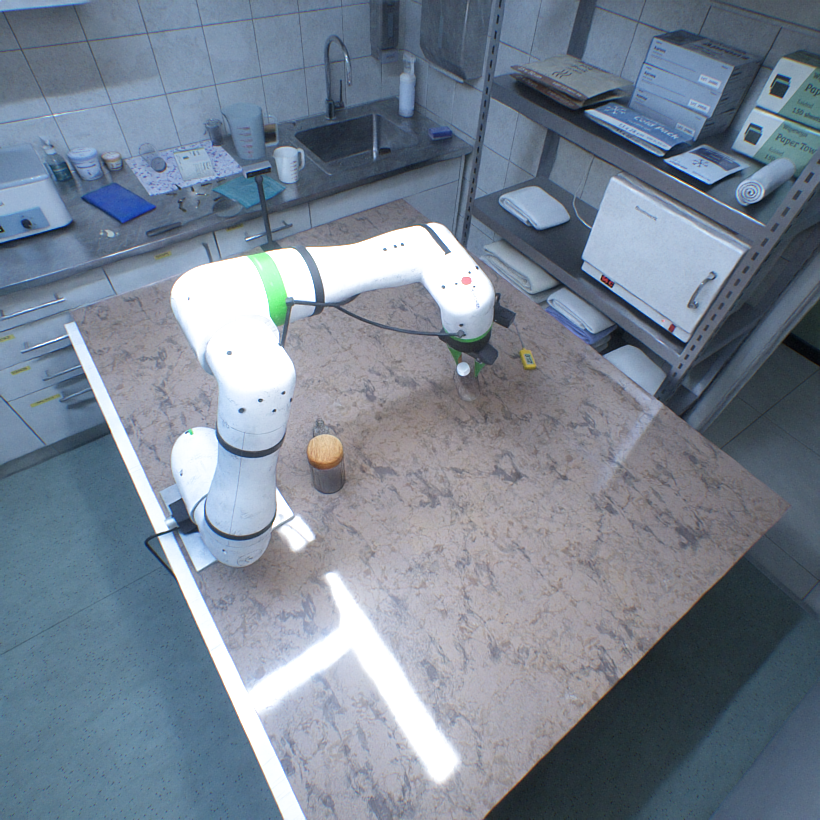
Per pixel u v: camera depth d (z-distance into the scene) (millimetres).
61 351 1861
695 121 1385
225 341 714
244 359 690
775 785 1436
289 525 1216
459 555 1190
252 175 1650
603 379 1563
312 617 1087
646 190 1397
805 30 1266
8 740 1593
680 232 1335
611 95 1540
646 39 1568
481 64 2114
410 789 910
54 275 1637
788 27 1289
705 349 1496
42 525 2033
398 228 2018
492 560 1187
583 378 1562
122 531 2034
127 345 1556
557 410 1478
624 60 1648
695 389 1942
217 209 1888
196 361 1529
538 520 1256
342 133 2454
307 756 933
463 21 1954
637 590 1157
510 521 1251
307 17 2142
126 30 1830
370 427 1408
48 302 1682
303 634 1065
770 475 2353
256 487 839
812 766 1381
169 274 1911
